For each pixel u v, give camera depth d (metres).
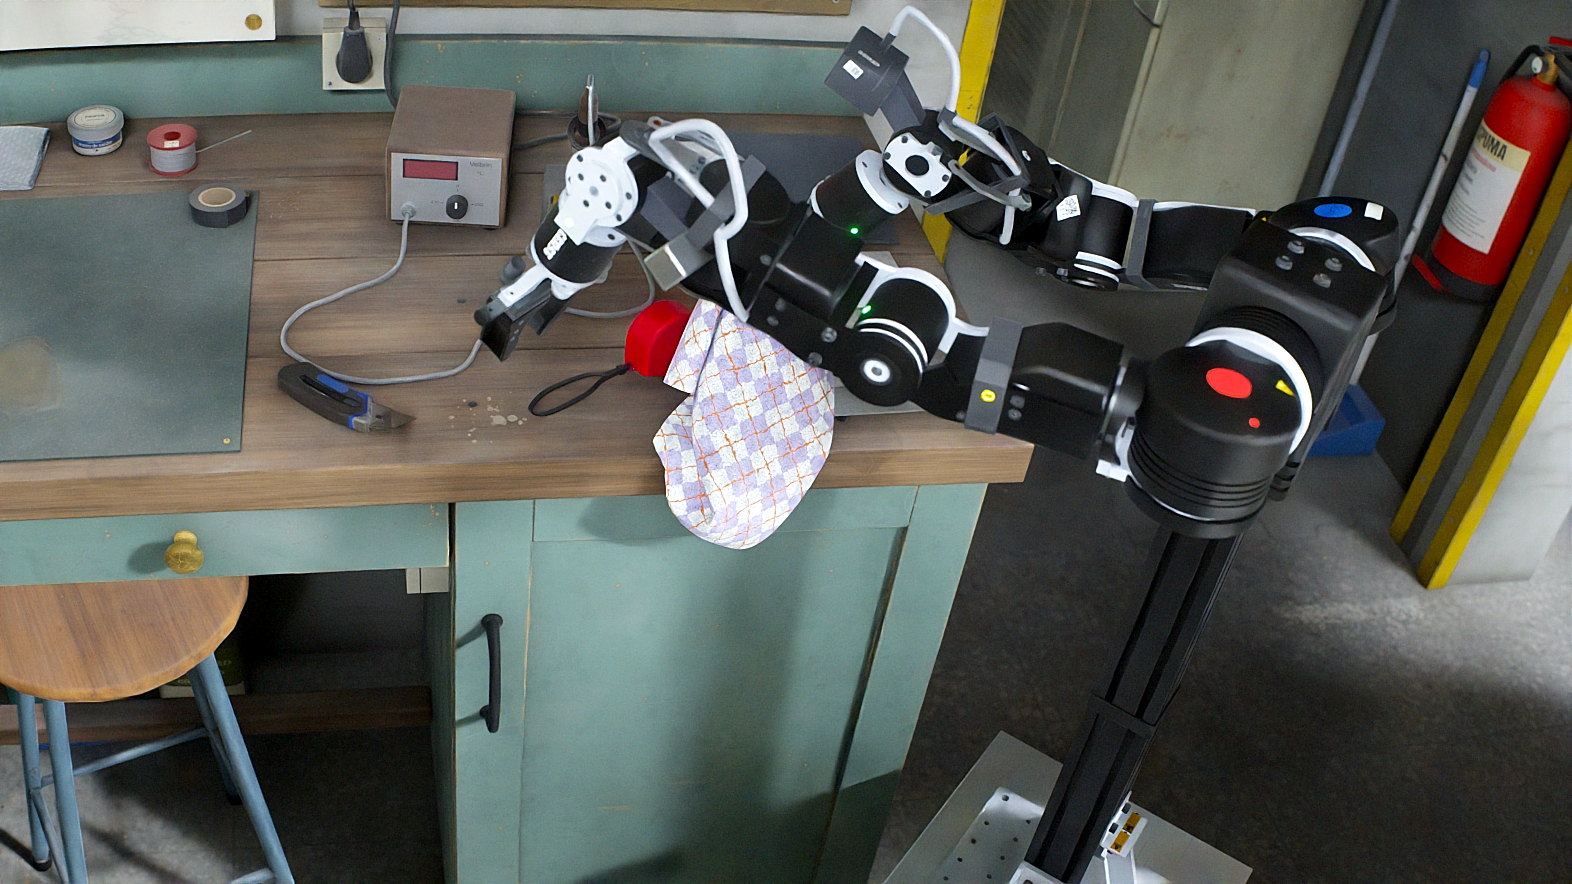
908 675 1.689
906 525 1.535
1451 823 2.400
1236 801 2.380
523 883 1.816
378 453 1.332
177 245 1.514
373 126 1.736
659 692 1.637
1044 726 2.444
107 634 1.533
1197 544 1.247
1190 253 1.290
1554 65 2.371
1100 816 1.462
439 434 1.361
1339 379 1.093
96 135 1.606
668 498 1.385
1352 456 3.090
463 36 1.730
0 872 1.977
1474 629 2.754
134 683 1.494
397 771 2.210
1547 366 2.479
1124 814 1.514
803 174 1.766
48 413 1.308
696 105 1.842
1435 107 2.844
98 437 1.294
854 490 1.489
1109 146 3.201
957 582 1.606
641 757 1.703
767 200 1.059
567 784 1.708
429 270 1.540
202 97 1.695
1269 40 3.050
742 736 1.713
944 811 1.685
